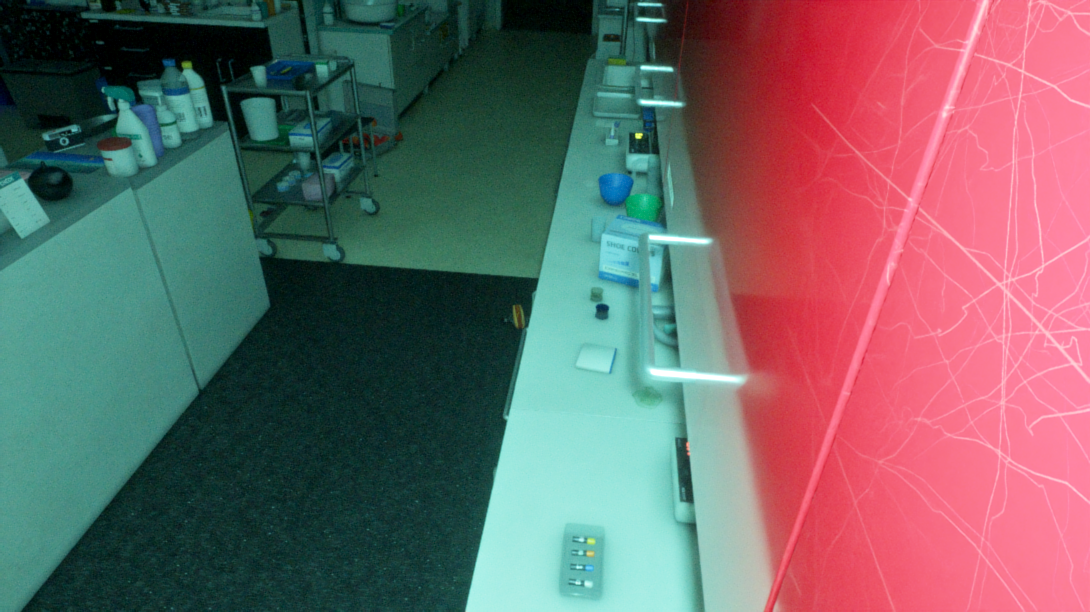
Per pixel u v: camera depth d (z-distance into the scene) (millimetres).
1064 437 103
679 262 610
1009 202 122
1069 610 99
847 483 185
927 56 159
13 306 1748
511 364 2821
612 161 2310
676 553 1000
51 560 1945
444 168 4582
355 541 2072
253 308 2976
